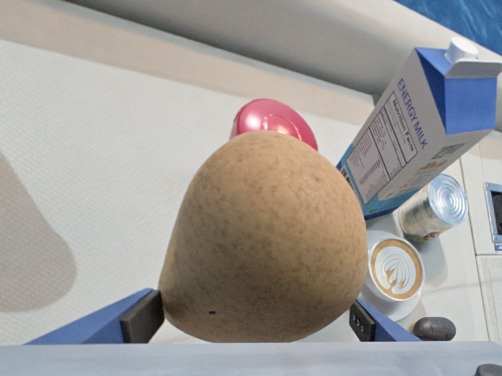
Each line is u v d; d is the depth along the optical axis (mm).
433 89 303
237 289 88
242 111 303
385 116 359
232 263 83
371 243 505
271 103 316
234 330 107
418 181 426
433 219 494
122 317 86
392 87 334
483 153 683
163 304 113
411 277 488
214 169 79
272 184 78
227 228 79
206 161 83
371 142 393
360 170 432
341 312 117
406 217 531
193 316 106
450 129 313
